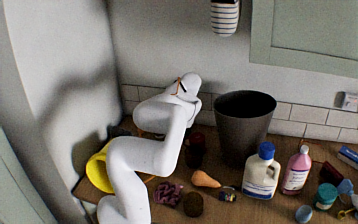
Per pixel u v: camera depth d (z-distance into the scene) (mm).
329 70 791
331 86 1134
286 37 780
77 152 1113
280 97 1241
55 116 940
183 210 1001
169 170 621
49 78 877
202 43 1185
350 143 1270
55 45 877
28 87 771
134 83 1405
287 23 753
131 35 1244
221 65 1226
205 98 1340
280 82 1197
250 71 1206
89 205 1167
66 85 987
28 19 705
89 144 1208
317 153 1229
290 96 1224
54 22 842
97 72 1205
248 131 1030
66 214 1245
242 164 1152
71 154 1068
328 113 1210
